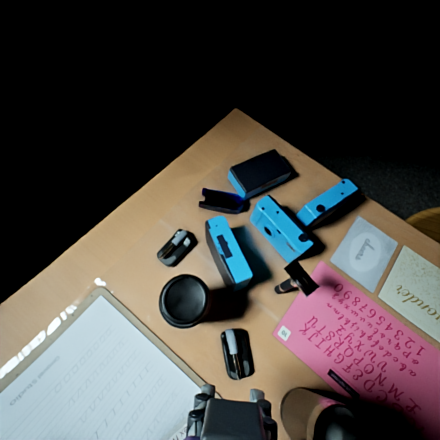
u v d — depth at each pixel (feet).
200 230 1.541
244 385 1.231
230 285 1.264
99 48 4.327
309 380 1.270
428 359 1.374
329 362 1.309
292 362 1.295
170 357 1.238
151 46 4.967
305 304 1.419
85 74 5.417
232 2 3.131
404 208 4.842
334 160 5.156
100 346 1.219
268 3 3.807
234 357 1.213
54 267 1.365
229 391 1.215
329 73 6.315
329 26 4.814
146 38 6.127
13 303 1.277
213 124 5.219
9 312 1.261
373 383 1.294
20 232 3.893
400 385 1.308
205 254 1.481
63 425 1.103
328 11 4.314
